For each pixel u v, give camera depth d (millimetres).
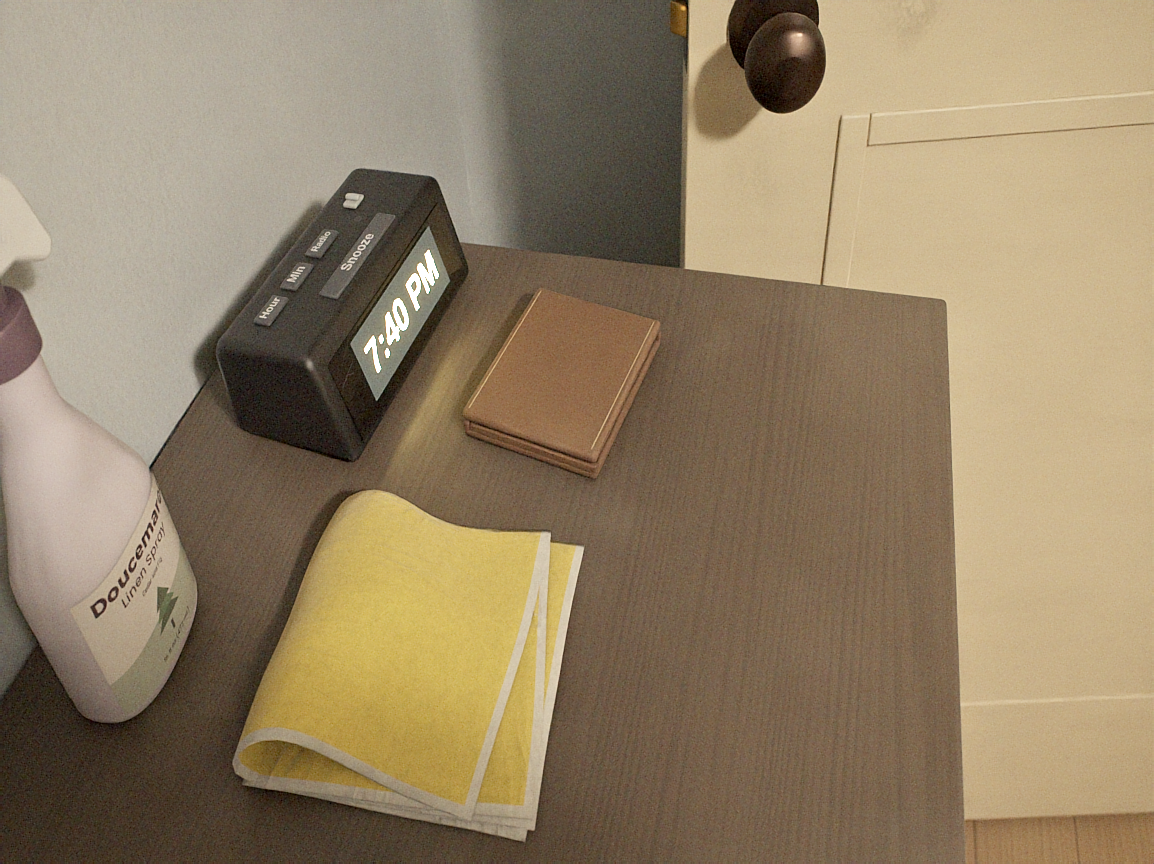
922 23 677
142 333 597
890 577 505
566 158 1075
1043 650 1070
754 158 736
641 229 1099
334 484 579
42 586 430
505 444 582
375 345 592
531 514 552
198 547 556
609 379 591
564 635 495
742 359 619
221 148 657
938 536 519
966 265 789
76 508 431
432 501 564
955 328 824
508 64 1030
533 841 432
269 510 570
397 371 612
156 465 601
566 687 480
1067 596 1019
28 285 506
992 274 793
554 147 1071
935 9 671
